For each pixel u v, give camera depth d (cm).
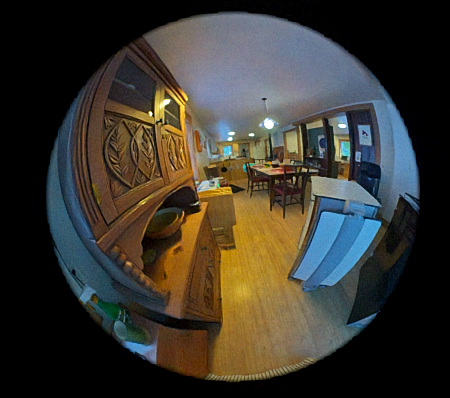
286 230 136.7
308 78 62.2
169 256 37.7
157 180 32.8
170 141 43.8
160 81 20.9
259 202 233.6
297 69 51.3
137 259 16.4
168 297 19.1
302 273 46.9
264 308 50.0
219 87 117.4
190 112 183.0
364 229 18.9
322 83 58.3
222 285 76.9
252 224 164.1
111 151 12.0
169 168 42.5
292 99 148.6
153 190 30.0
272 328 30.6
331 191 39.2
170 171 43.3
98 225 8.1
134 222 19.4
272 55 37.4
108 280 13.2
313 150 292.4
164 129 36.0
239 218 185.3
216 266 83.9
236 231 153.5
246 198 263.6
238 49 33.2
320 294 42.9
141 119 19.9
